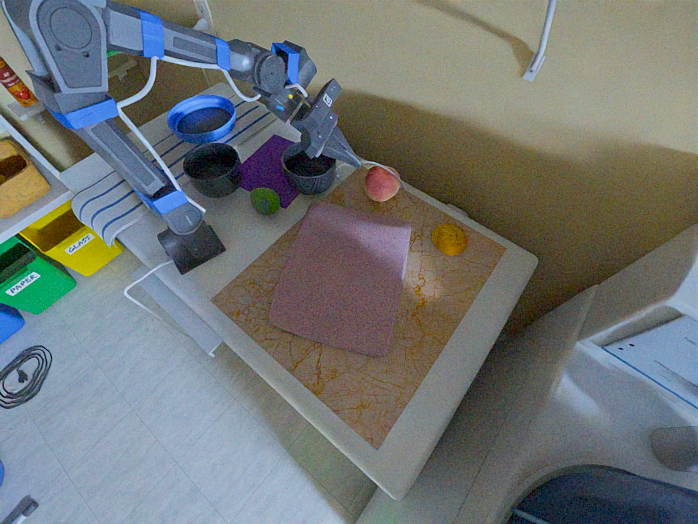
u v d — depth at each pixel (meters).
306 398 0.494
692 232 0.370
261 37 0.817
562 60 0.451
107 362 1.331
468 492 0.469
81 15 0.273
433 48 0.559
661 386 0.425
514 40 0.472
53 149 1.374
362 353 0.513
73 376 1.298
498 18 0.465
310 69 0.559
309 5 0.658
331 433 0.471
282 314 0.517
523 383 0.549
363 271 0.548
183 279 0.598
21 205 1.150
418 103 0.659
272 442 1.192
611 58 0.413
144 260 0.622
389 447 0.461
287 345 0.536
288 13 0.707
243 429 1.212
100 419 1.217
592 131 0.489
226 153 0.701
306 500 1.100
